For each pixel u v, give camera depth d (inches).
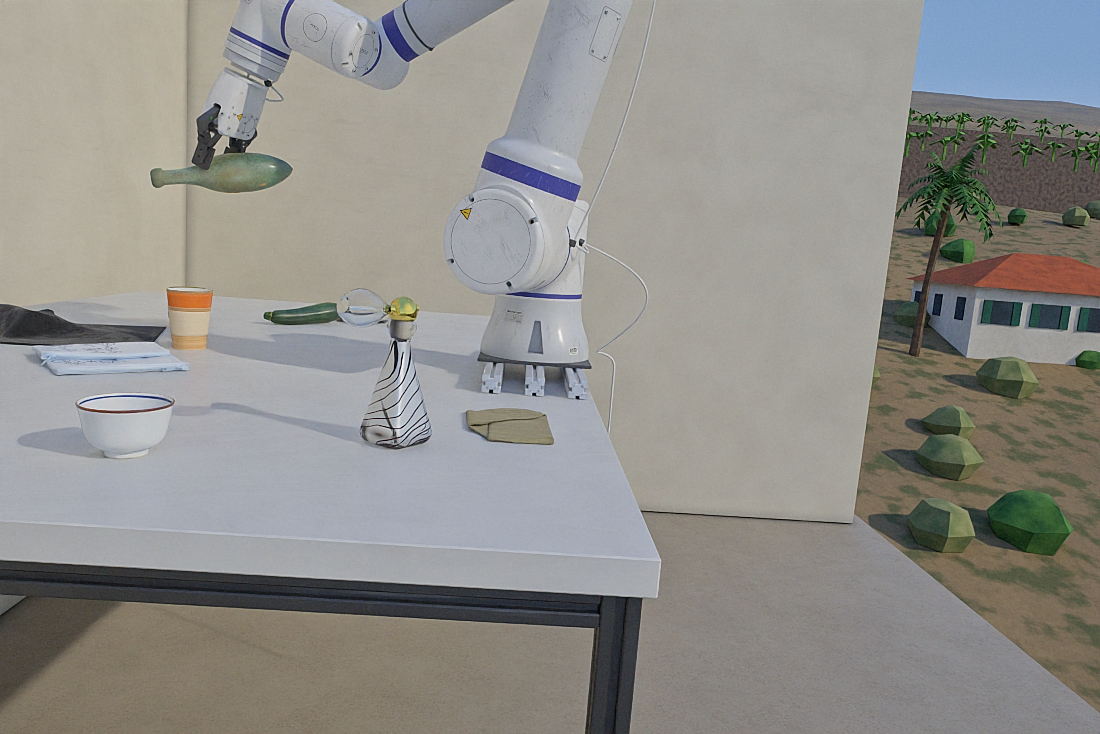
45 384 42.16
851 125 118.62
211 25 112.88
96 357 48.72
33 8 77.82
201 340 56.76
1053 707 77.64
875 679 80.33
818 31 116.41
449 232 46.83
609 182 118.42
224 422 37.16
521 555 24.51
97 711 65.62
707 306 121.81
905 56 117.45
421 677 74.35
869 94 118.06
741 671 79.88
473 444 36.67
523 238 45.64
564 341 54.43
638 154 117.98
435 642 80.93
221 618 82.44
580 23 44.36
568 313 54.99
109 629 78.58
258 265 118.13
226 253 117.68
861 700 76.24
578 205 54.10
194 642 77.39
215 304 87.44
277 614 84.19
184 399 41.18
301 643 78.74
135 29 98.05
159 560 24.17
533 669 77.25
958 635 91.57
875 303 122.81
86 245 90.34
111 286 96.57
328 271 118.68
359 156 116.39
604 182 118.39
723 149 118.38
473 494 29.53
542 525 26.84
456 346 68.87
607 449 37.64
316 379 49.26
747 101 117.48
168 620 81.20
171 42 108.06
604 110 116.84
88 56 88.06
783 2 115.60
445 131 116.36
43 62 80.01
